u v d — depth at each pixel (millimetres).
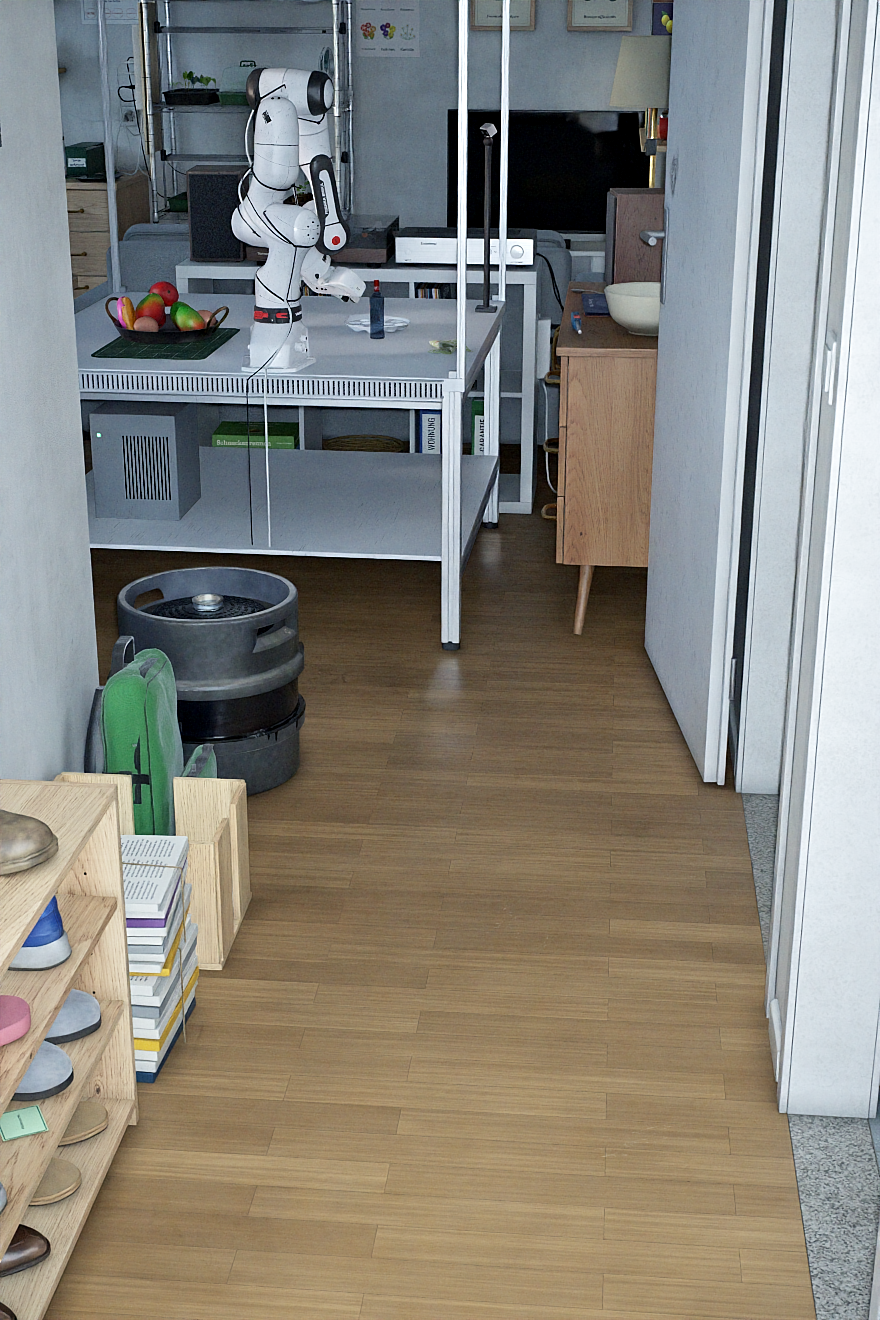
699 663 3895
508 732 4137
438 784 3866
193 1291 2362
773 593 3671
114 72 8722
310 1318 2315
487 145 5141
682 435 4066
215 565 5324
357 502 5094
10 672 3082
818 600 2473
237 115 8737
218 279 6067
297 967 3143
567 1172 2602
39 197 3144
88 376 4469
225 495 5160
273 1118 2724
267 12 8559
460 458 4470
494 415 5566
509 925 3286
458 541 4544
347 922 3295
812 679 2510
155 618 3661
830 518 2414
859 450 2378
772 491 3598
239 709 3727
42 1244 2338
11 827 2272
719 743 3822
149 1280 2382
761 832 3652
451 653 4627
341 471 5419
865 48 2207
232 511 5003
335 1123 2712
